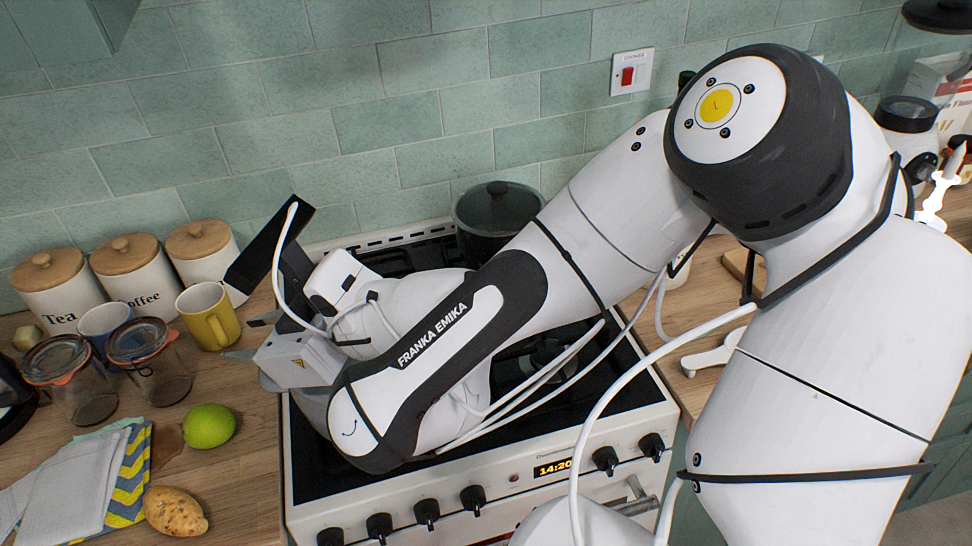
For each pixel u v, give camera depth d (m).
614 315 1.100
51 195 1.061
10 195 1.043
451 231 1.312
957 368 0.326
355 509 0.860
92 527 0.815
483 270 0.500
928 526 1.688
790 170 0.336
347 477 0.883
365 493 0.864
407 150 1.193
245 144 1.097
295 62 1.033
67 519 0.825
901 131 1.209
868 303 0.325
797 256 0.361
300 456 0.914
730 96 0.351
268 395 0.994
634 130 0.487
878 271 0.328
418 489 0.873
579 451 0.366
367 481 0.876
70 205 1.083
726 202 0.361
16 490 0.879
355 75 1.075
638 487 0.992
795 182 0.339
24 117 0.975
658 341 1.034
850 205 0.348
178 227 1.162
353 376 0.543
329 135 1.130
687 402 0.938
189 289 1.061
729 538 0.346
